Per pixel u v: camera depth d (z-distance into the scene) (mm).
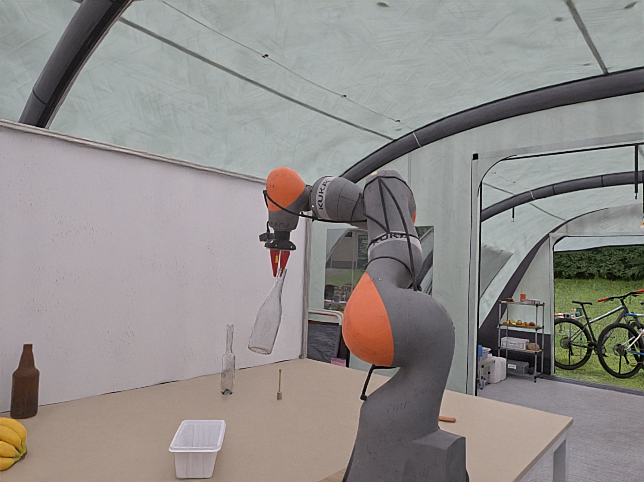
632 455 3326
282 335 2300
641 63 1883
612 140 1990
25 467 1025
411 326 904
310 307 3119
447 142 2524
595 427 3929
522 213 4985
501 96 2283
